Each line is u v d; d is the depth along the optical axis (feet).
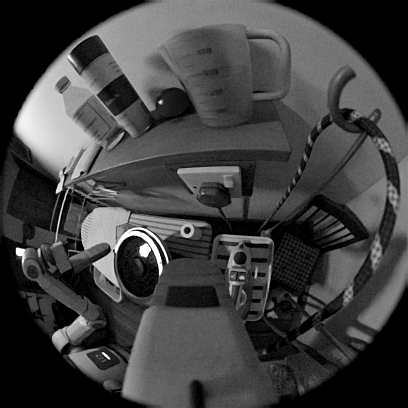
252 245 1.269
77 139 0.895
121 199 3.468
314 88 0.367
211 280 0.491
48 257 0.373
